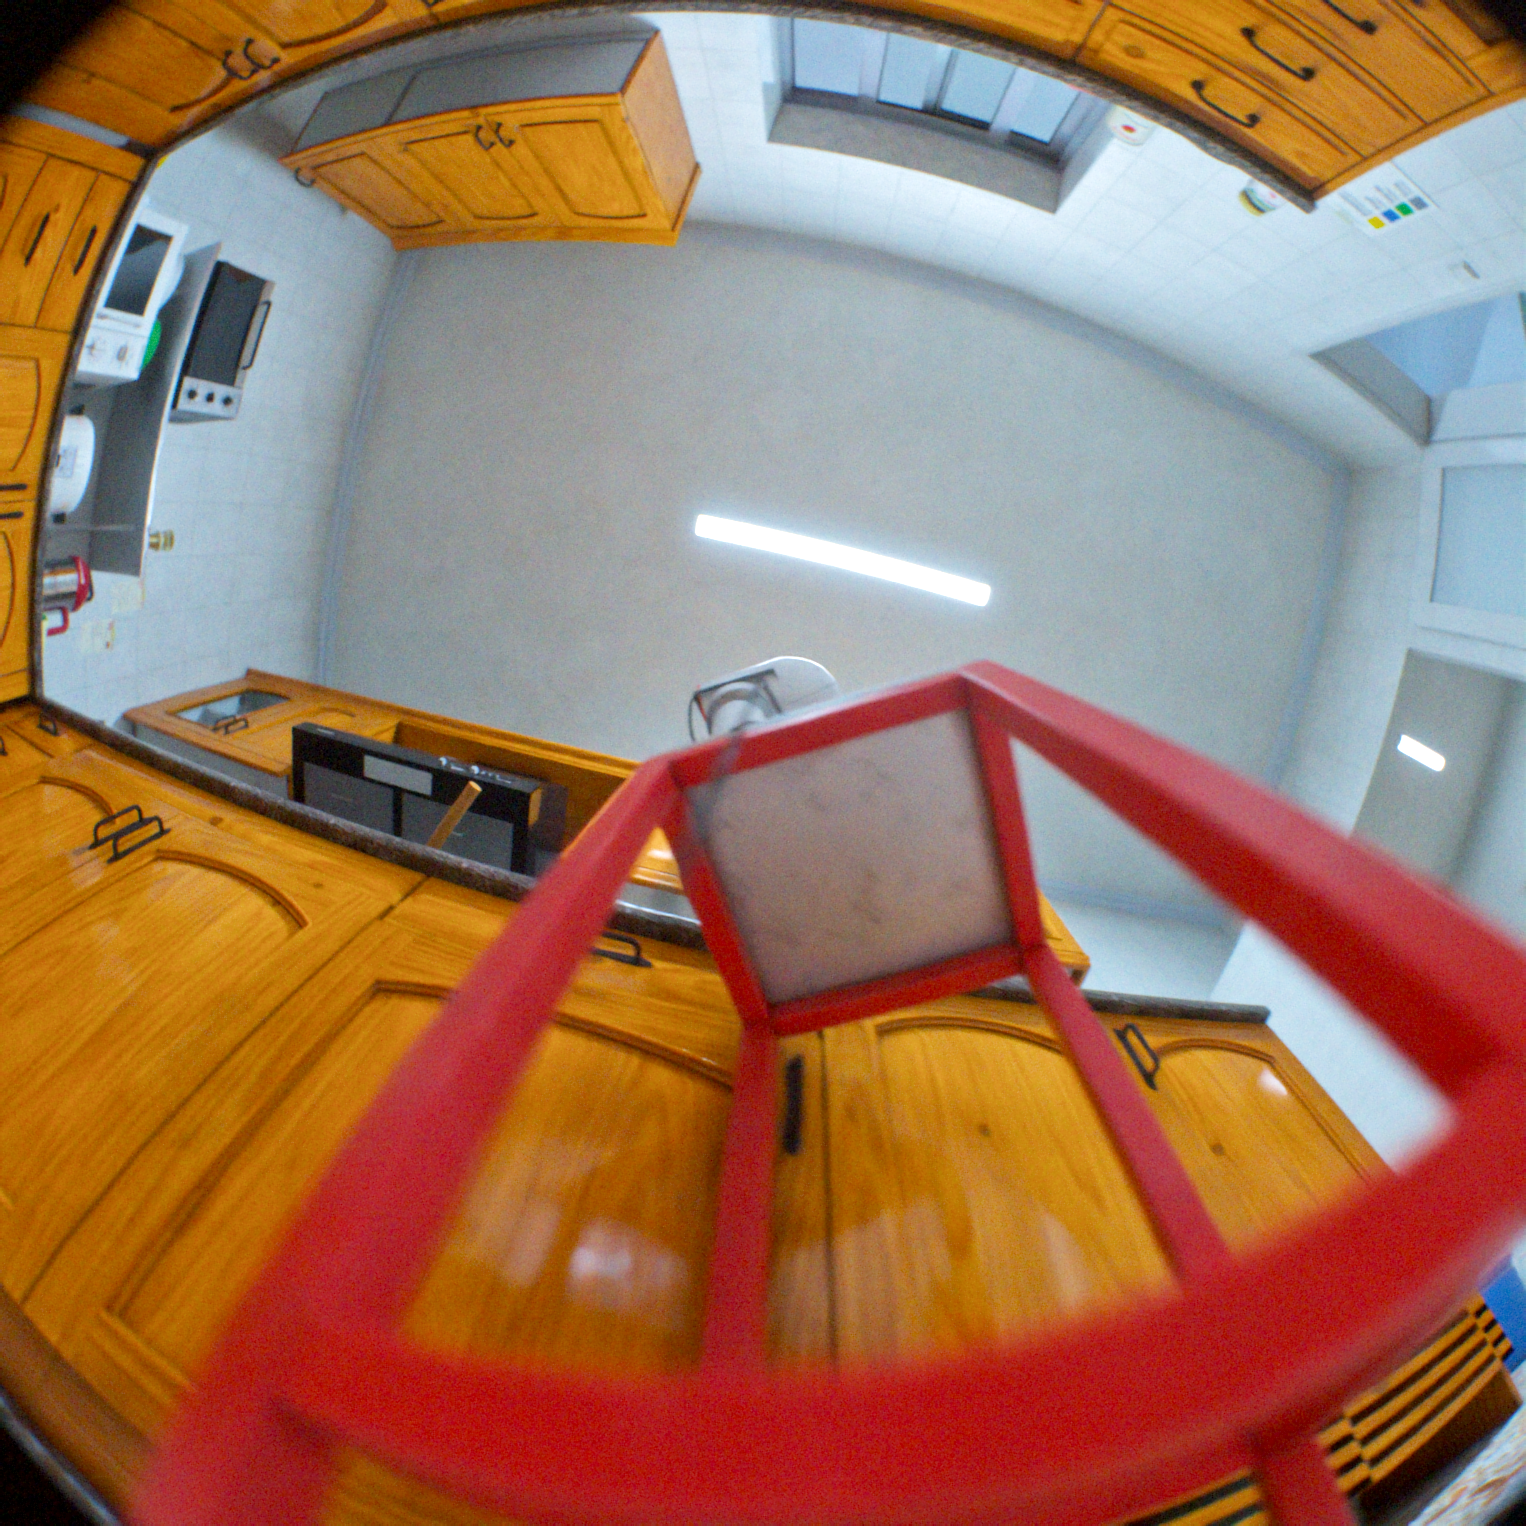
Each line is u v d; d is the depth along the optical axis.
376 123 0.836
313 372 1.780
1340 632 2.253
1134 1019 0.821
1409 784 2.649
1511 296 0.792
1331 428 1.881
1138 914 2.786
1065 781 2.662
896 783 0.561
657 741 2.630
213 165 0.695
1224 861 0.170
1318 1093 0.658
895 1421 0.055
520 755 2.025
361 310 1.872
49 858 0.429
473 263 2.007
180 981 0.415
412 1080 0.165
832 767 0.558
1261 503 2.276
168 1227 0.204
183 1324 0.147
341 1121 0.380
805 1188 0.465
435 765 1.308
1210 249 1.228
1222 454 2.224
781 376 2.208
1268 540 2.323
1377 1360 0.066
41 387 0.441
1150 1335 0.054
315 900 0.626
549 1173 0.418
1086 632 2.479
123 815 0.583
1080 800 2.687
